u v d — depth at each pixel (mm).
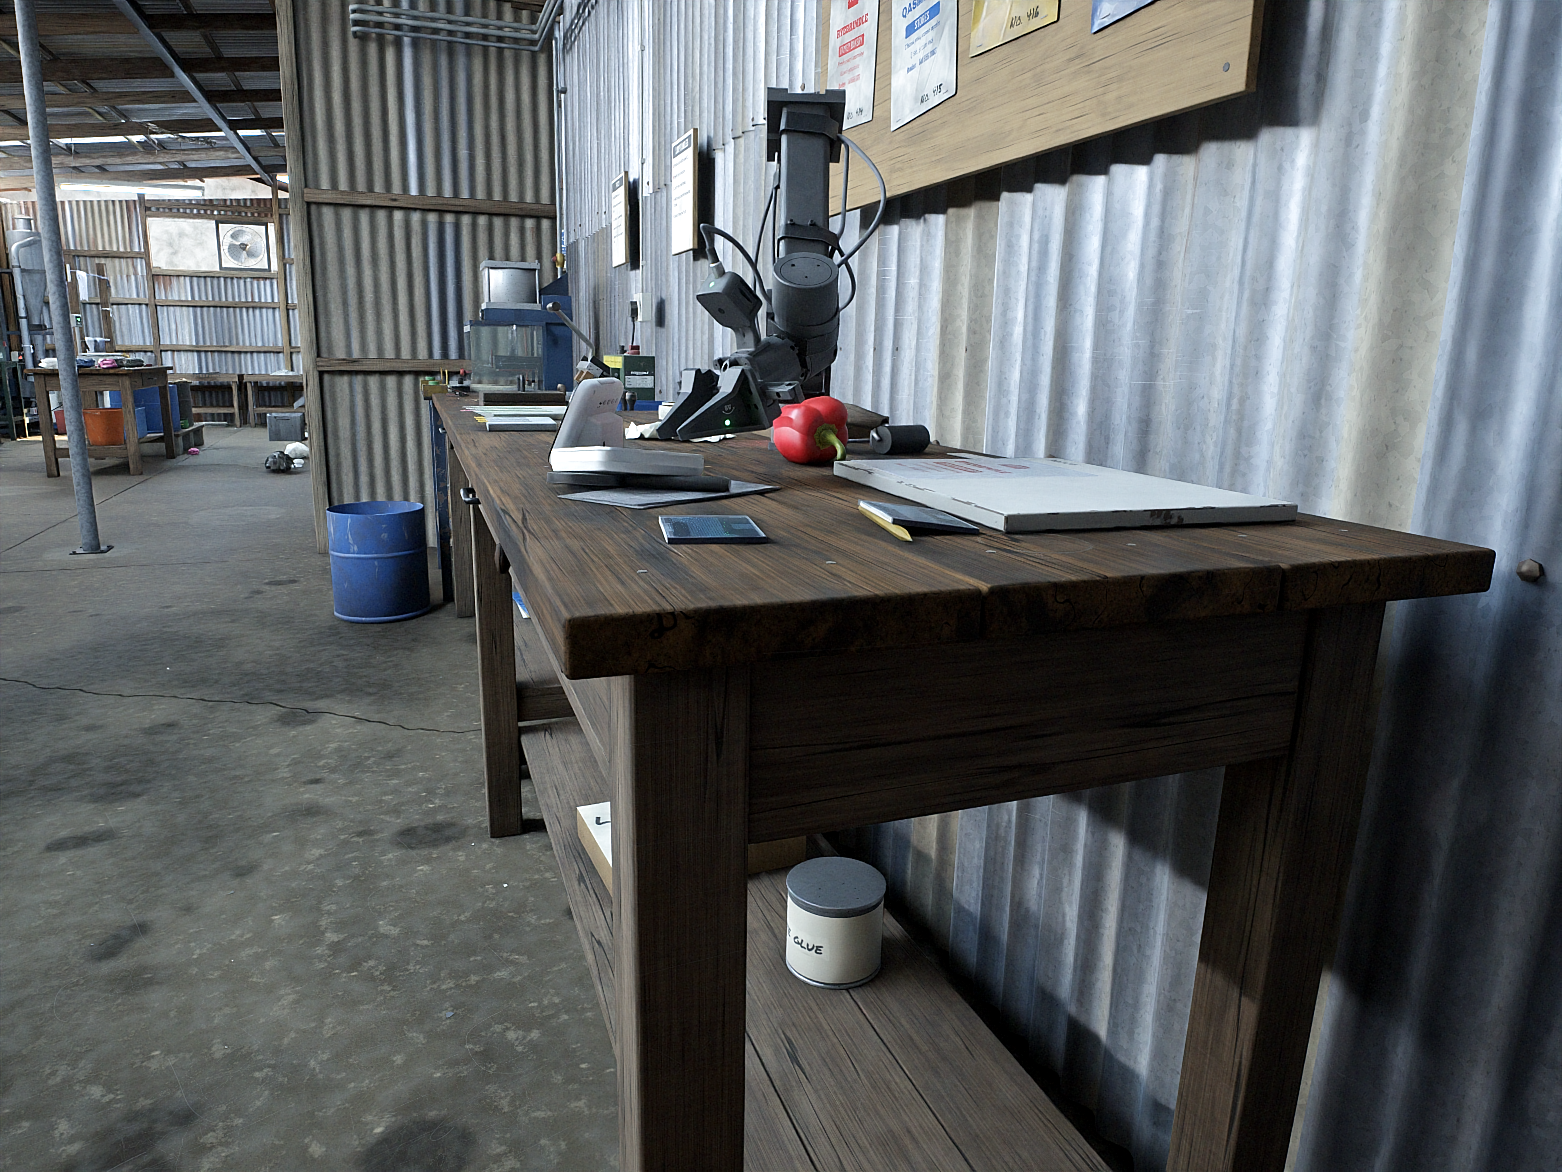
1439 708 804
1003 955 1481
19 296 10608
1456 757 801
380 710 2687
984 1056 1084
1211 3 885
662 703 520
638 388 2713
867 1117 993
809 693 559
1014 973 1431
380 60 4367
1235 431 984
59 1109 1244
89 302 11579
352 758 2367
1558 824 721
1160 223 1064
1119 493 788
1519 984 756
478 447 1195
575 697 758
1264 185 928
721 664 473
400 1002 1484
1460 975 792
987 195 1384
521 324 3854
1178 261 1059
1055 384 1248
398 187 4505
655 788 529
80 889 1758
